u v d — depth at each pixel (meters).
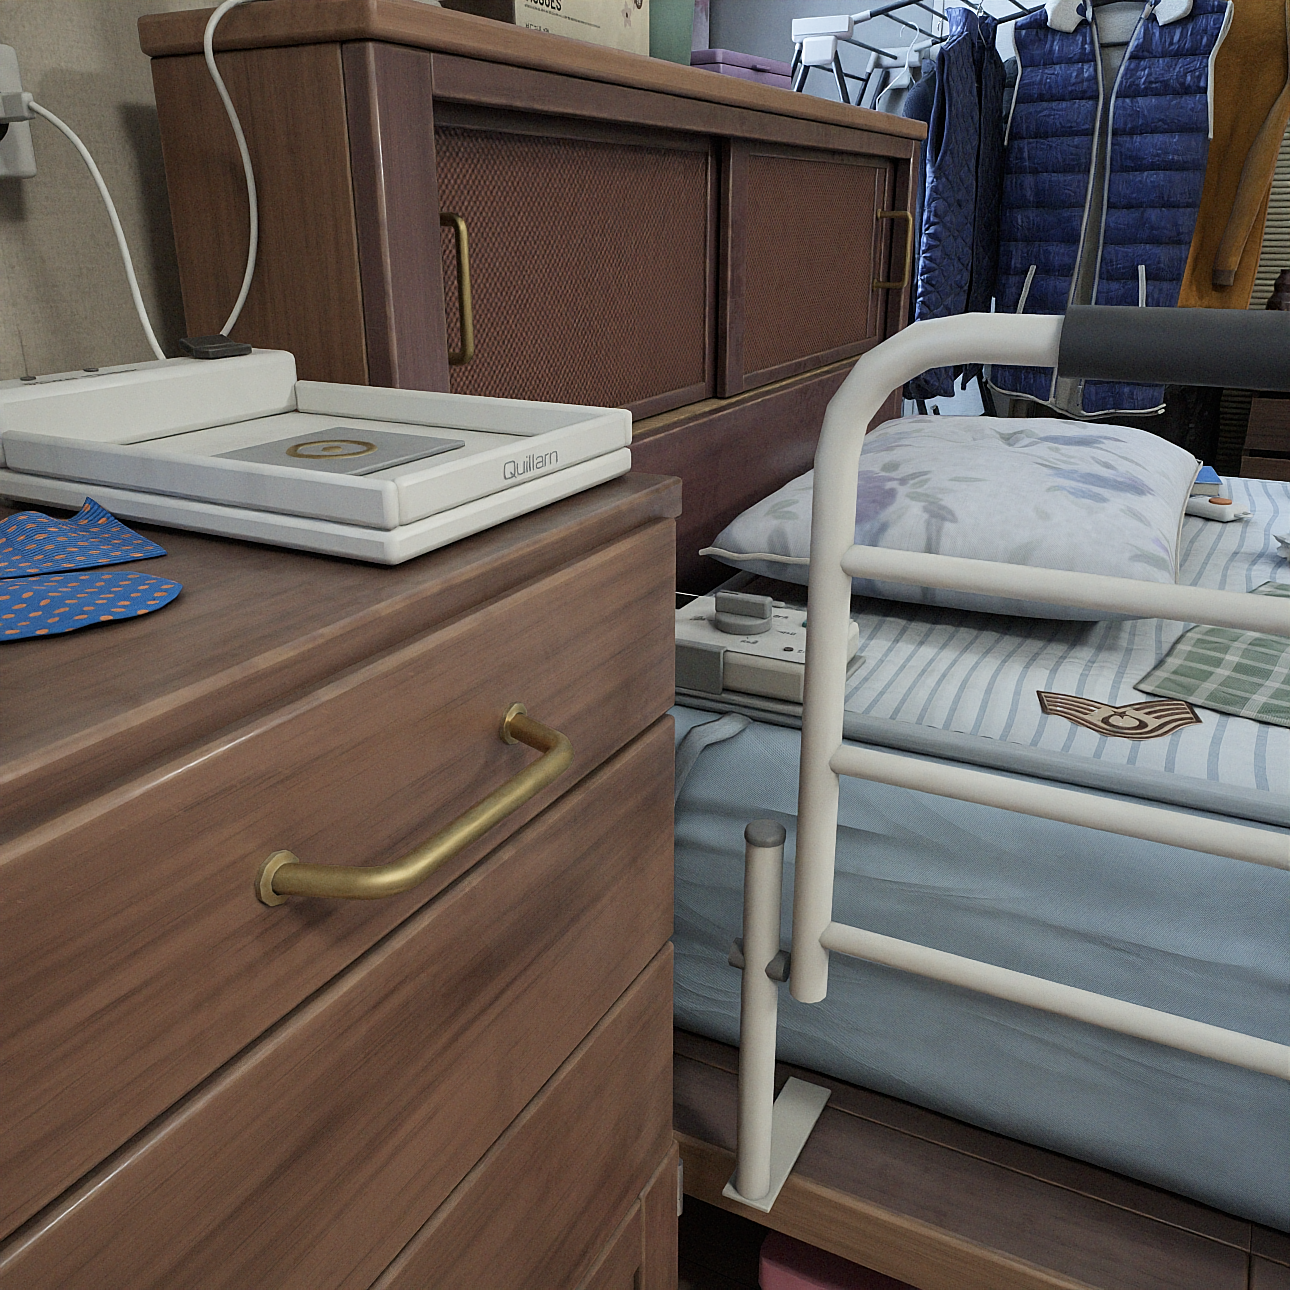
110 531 0.474
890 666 0.874
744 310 1.218
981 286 2.888
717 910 0.826
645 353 1.082
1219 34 2.428
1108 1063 0.723
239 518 0.452
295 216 0.706
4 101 0.641
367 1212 0.424
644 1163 0.660
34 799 0.284
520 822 0.477
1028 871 0.711
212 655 0.347
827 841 0.632
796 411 1.334
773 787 0.782
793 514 0.971
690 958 0.858
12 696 0.318
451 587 0.422
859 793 0.757
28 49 0.720
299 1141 0.383
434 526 0.440
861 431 0.555
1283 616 0.491
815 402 1.386
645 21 0.978
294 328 0.734
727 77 1.028
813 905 0.645
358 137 0.668
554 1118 0.549
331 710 0.363
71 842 0.286
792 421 1.328
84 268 0.777
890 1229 0.736
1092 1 2.540
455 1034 0.458
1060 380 2.822
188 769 0.315
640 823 0.582
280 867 0.349
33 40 0.722
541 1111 0.535
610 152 0.972
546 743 0.436
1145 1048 0.707
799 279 1.353
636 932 0.599
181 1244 0.342
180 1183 0.338
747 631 0.835
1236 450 3.707
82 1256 0.310
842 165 1.419
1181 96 2.493
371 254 0.689
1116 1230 0.722
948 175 2.614
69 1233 0.305
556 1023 0.535
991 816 0.719
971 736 0.755
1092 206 2.687
